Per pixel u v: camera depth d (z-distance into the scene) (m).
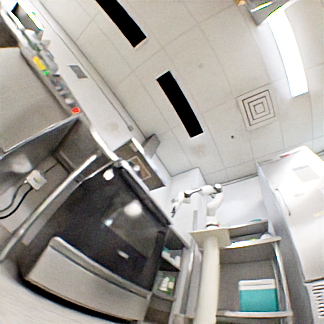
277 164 1.363
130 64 1.824
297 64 1.007
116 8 1.194
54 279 0.435
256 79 1.430
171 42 1.467
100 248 0.651
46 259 0.441
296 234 0.778
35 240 0.716
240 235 1.749
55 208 1.063
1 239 0.664
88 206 0.671
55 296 0.532
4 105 0.401
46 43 1.166
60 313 0.334
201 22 1.169
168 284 1.121
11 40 0.488
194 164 2.740
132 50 1.663
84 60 1.808
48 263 0.441
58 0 1.133
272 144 1.930
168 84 1.847
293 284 0.760
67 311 0.398
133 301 0.688
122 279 0.683
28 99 0.497
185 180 2.671
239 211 2.077
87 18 1.372
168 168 3.000
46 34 1.233
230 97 1.742
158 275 1.081
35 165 0.921
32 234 0.853
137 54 1.693
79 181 1.328
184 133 2.385
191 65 1.620
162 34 1.414
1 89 0.388
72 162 1.158
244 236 1.724
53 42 1.329
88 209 0.666
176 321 0.965
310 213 0.784
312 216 0.758
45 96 0.575
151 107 2.240
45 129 0.556
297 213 0.872
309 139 1.575
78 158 1.100
